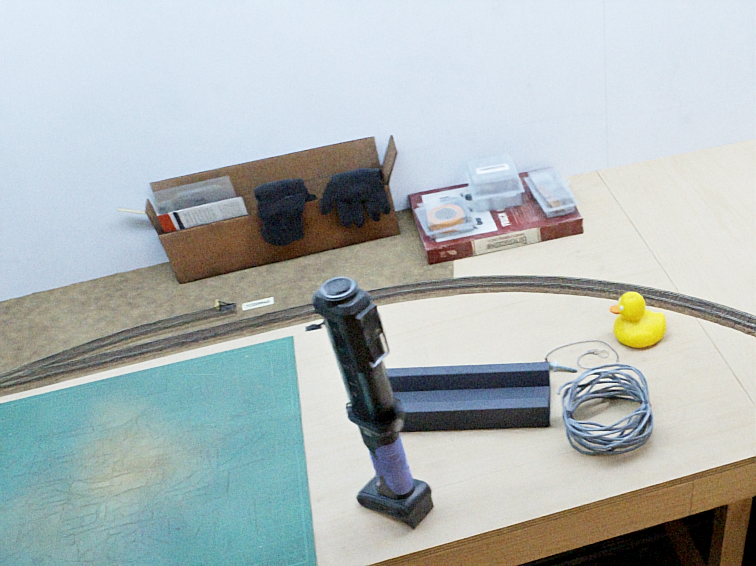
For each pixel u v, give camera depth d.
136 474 1.137
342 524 1.067
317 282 1.420
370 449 0.986
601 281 1.372
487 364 1.201
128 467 1.147
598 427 1.162
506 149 1.541
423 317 1.344
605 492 1.084
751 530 2.314
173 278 1.451
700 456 1.118
